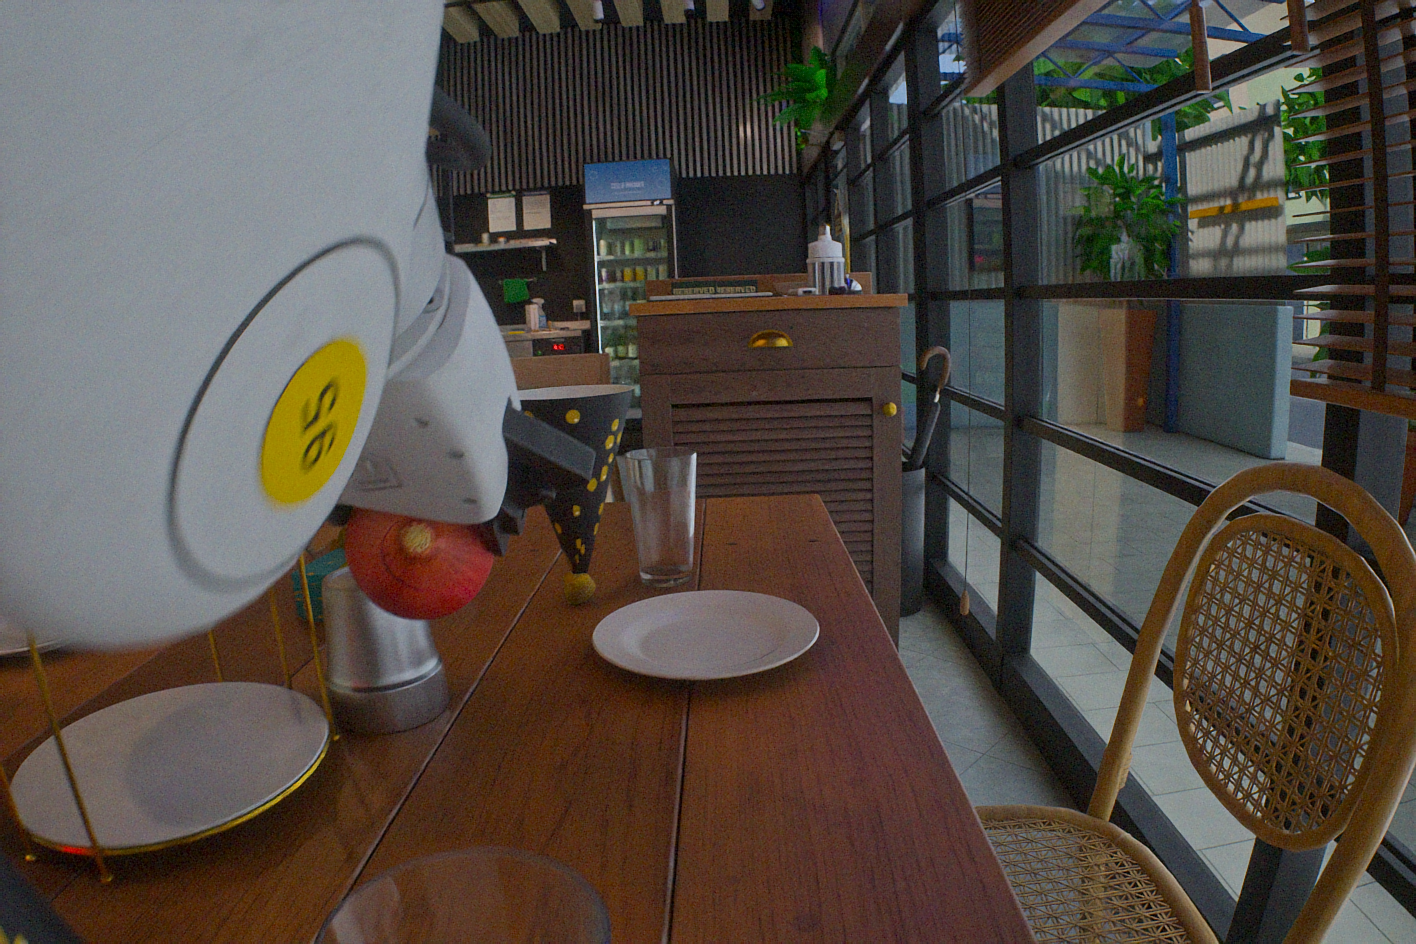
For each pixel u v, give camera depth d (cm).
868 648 58.9
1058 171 609.4
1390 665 45.2
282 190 6.5
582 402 62.7
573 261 619.1
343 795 40.8
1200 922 61.1
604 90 593.3
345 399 9.1
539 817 39.4
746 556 82.8
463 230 615.0
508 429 27.9
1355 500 50.5
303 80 6.1
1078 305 625.5
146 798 35.6
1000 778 164.5
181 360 6.2
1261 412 477.1
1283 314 451.8
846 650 58.8
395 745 46.5
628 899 33.1
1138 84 535.1
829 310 189.3
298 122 6.3
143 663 57.4
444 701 51.3
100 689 52.1
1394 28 50.8
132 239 5.2
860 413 194.1
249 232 6.3
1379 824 41.7
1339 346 64.5
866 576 201.9
